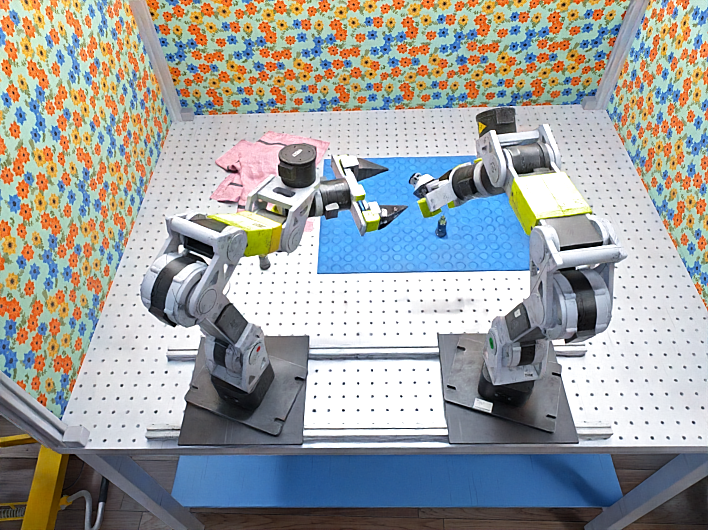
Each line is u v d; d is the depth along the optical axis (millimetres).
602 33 1268
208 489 1373
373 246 1125
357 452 877
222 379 838
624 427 860
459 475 1370
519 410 849
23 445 1708
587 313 568
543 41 1285
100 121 1057
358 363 954
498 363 782
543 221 588
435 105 1430
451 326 995
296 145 792
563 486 1343
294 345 952
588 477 1354
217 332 720
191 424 865
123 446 873
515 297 1031
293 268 1100
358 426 858
